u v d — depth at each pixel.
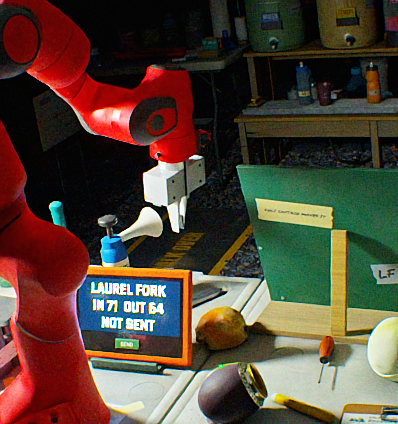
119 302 1.510
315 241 1.492
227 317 1.512
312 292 1.579
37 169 5.067
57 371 1.254
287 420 1.279
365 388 1.327
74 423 1.278
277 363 1.444
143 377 1.464
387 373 1.302
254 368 1.301
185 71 1.459
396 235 1.405
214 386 1.254
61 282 1.137
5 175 1.120
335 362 1.417
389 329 1.311
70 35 1.214
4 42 1.043
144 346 1.489
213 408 1.251
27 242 1.146
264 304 1.659
